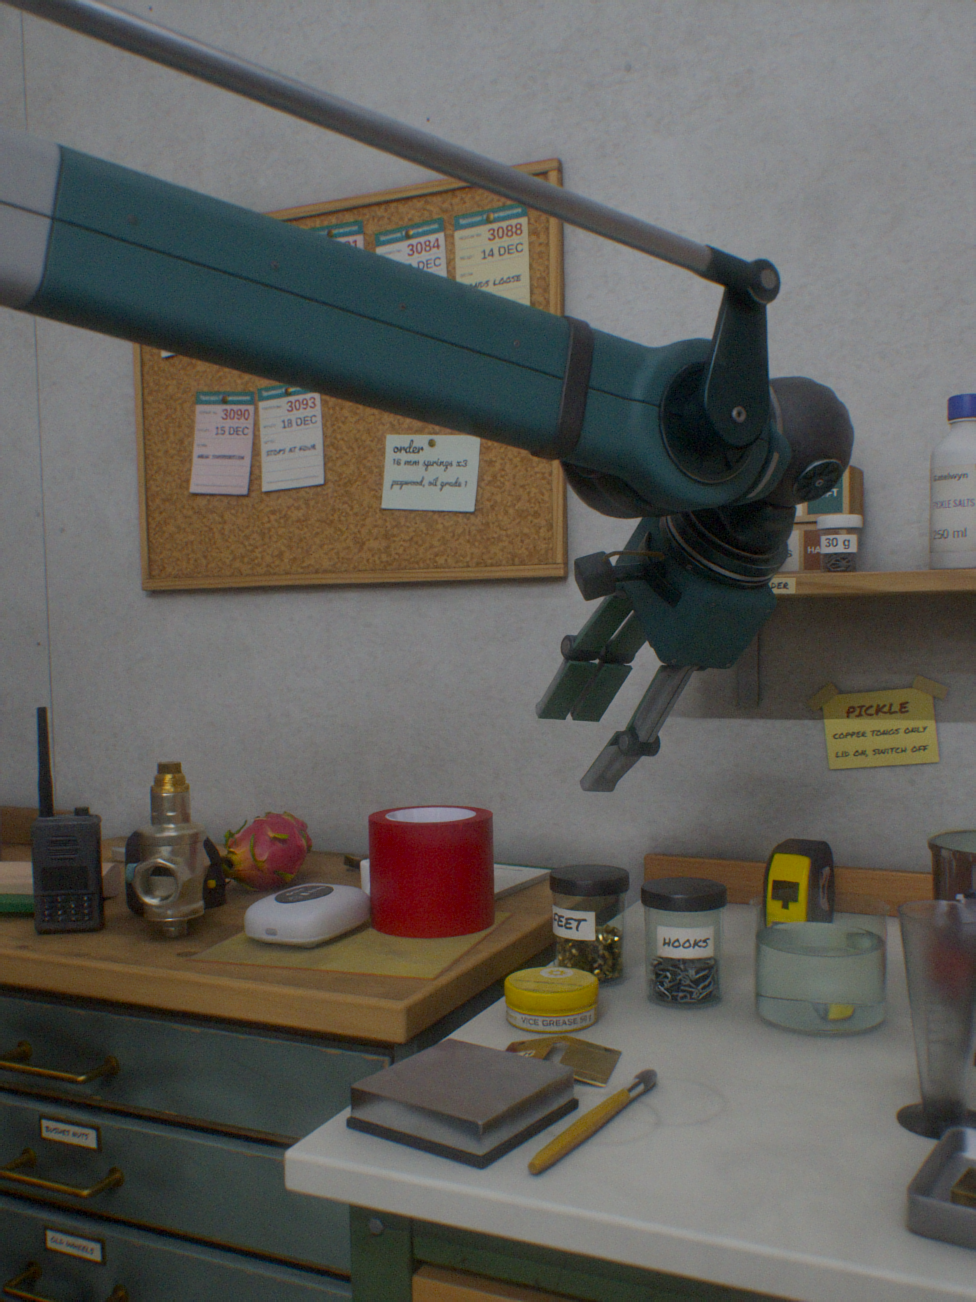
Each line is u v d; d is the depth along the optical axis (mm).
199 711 1542
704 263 650
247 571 1481
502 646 1357
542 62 1291
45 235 531
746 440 687
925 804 1178
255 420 1461
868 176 1161
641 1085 744
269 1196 962
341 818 1463
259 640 1495
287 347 587
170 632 1553
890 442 1169
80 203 538
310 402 1426
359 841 1454
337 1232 936
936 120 1132
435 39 1341
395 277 612
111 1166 1031
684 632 831
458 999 950
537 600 1335
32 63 1584
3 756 1691
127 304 550
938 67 1128
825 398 758
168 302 558
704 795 1271
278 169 1438
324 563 1434
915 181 1143
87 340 1577
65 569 1620
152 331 561
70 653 1626
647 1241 589
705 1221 590
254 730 1508
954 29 1120
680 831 1284
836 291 1180
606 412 677
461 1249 659
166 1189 1007
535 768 1350
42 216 530
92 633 1608
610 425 679
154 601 1560
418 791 1415
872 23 1150
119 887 1245
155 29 506
